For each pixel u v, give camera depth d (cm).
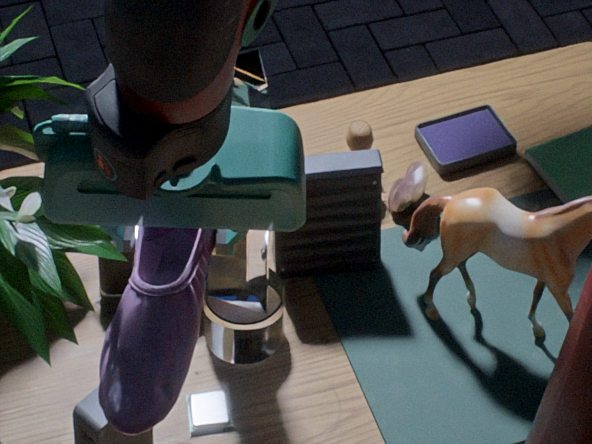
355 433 139.3
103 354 113.4
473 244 141.9
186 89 95.7
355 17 358.3
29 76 150.1
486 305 151.0
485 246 141.6
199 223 112.5
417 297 151.5
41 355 132.8
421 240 147.9
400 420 140.1
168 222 112.4
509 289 152.7
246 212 111.5
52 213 111.3
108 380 112.0
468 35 354.5
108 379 112.0
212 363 144.9
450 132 168.8
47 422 139.2
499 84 177.2
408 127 171.1
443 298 151.5
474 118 170.7
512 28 357.0
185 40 92.3
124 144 98.7
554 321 149.7
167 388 111.6
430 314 149.0
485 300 151.5
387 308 150.3
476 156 165.7
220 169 107.1
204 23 91.8
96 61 343.1
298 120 171.4
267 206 111.0
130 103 99.6
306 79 340.7
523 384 143.7
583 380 78.2
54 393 141.7
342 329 148.1
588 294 77.0
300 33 353.2
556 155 166.1
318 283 152.5
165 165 101.7
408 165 166.4
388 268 154.4
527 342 147.6
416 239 148.0
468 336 147.9
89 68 341.2
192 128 100.1
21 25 352.3
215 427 138.8
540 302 151.5
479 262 155.4
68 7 357.8
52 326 135.9
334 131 170.2
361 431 139.5
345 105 173.6
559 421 81.2
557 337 148.2
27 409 140.2
